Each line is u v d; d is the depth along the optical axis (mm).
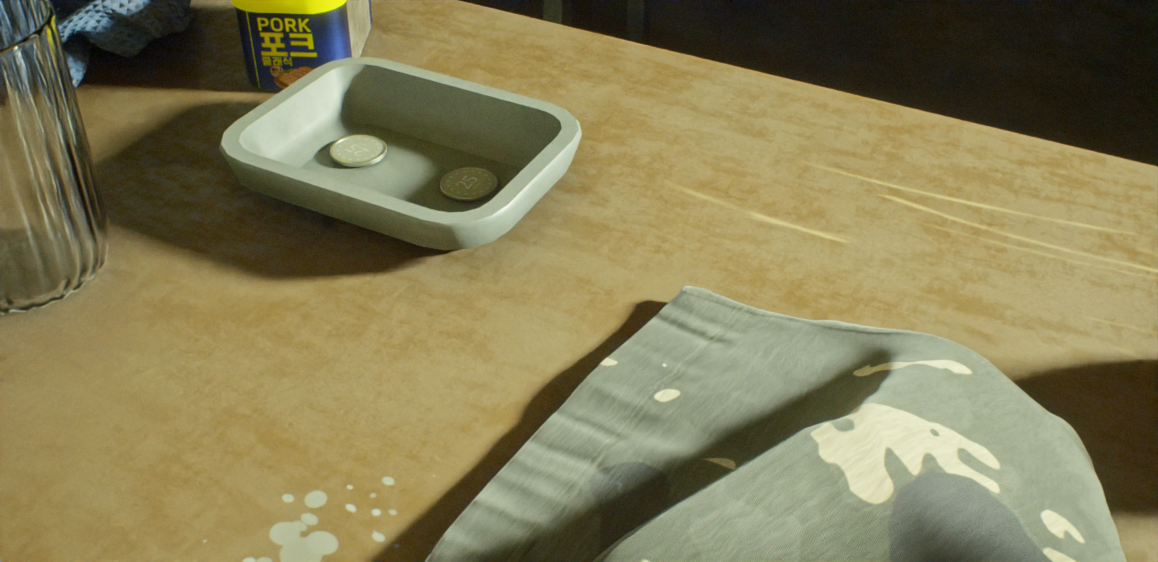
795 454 301
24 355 395
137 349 399
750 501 288
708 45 2574
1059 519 313
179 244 449
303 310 418
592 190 485
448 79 509
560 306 422
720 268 443
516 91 554
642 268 442
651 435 359
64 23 531
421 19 616
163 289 426
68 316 412
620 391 376
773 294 431
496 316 417
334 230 458
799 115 540
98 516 339
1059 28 2681
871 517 300
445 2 634
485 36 601
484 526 328
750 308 413
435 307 421
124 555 328
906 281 439
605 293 429
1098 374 398
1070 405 385
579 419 367
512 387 387
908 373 346
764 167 503
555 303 424
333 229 459
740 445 353
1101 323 421
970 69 2505
